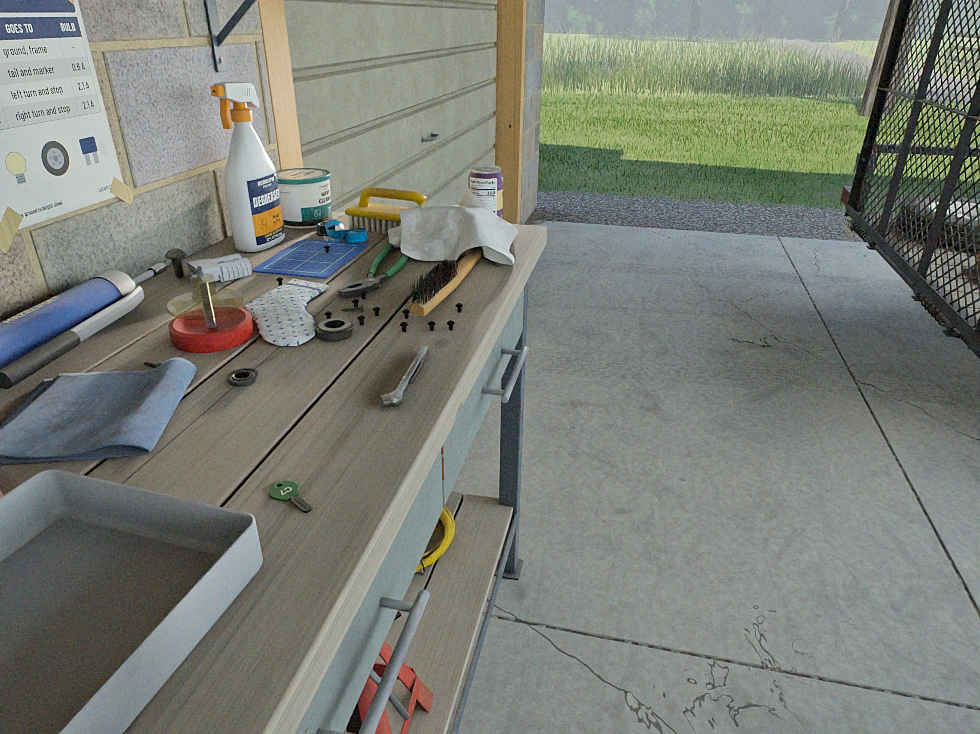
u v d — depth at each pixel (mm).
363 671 625
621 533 1820
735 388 2538
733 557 1741
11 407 705
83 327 797
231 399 722
